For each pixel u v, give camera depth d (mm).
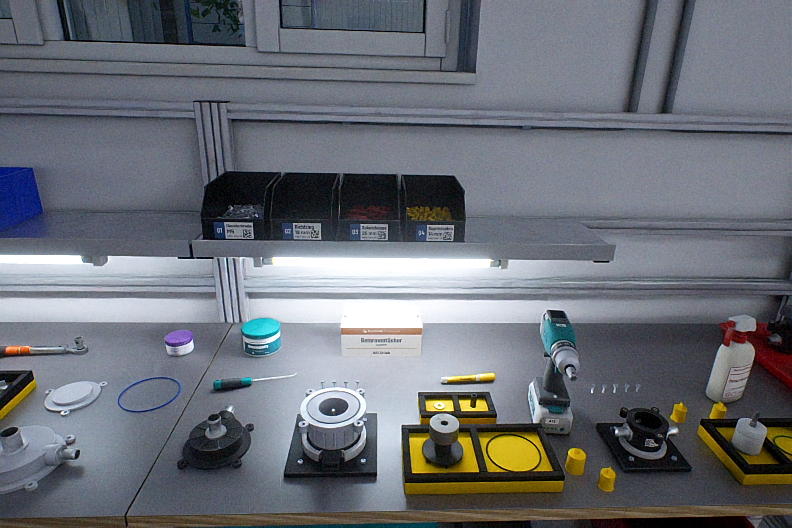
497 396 1230
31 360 1317
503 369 1341
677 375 1338
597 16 1338
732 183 1526
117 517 881
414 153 1447
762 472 977
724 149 1486
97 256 1216
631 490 966
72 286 1474
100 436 1062
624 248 1587
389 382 1272
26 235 1207
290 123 1400
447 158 1457
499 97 1401
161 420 1114
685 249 1599
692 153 1486
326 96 1378
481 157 1460
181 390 1217
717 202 1546
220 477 967
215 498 921
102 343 1405
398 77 1353
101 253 1175
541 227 1388
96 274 1500
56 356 1338
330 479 970
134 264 1528
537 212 1530
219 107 1323
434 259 1270
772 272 1644
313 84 1366
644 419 1082
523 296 1632
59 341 1409
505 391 1250
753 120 1391
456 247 1212
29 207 1326
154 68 1315
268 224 1228
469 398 1187
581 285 1552
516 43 1353
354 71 1342
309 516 902
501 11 1322
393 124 1392
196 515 888
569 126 1373
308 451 1003
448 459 973
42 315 1574
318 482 962
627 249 1589
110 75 1333
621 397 1241
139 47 1426
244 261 1504
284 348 1408
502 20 1330
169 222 1335
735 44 1381
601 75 1393
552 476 941
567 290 1556
